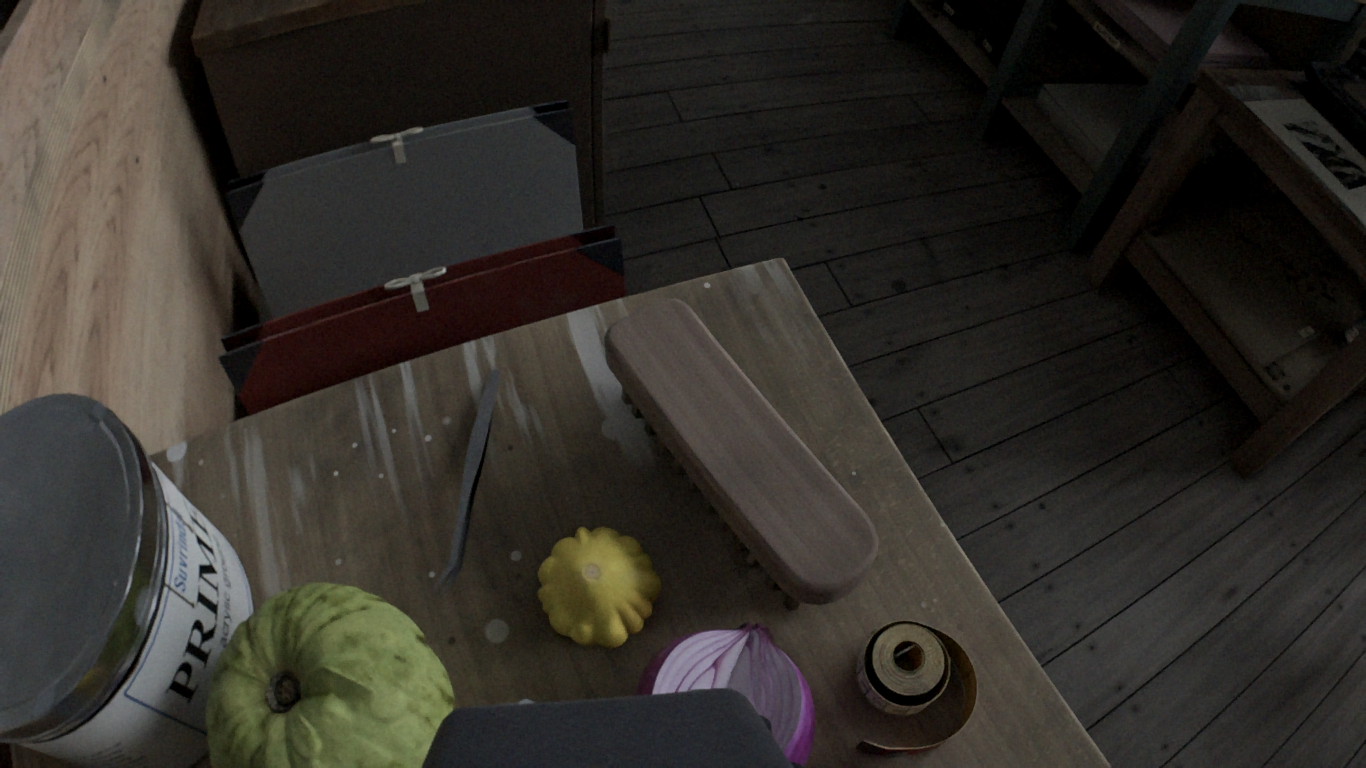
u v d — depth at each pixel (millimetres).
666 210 1538
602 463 323
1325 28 1904
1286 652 1540
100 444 131
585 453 322
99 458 129
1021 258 1921
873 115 2028
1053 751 336
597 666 272
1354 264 1423
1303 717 1458
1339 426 2074
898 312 1649
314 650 165
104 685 107
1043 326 1810
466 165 699
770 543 296
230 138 554
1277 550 1701
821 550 303
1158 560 1549
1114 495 1602
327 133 662
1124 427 1728
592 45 864
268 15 500
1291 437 1648
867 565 310
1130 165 1806
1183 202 2207
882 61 2207
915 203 1880
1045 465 1573
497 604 265
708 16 2007
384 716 168
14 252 183
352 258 650
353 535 246
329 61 602
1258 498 1774
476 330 627
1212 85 1499
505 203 766
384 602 201
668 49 1850
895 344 1594
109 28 292
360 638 177
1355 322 1841
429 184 678
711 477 301
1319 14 1727
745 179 1688
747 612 316
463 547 270
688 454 303
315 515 241
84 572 112
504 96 824
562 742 51
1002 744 329
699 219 1564
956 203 1945
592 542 280
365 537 249
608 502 314
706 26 1974
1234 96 1469
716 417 317
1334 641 1611
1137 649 1405
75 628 102
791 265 1598
